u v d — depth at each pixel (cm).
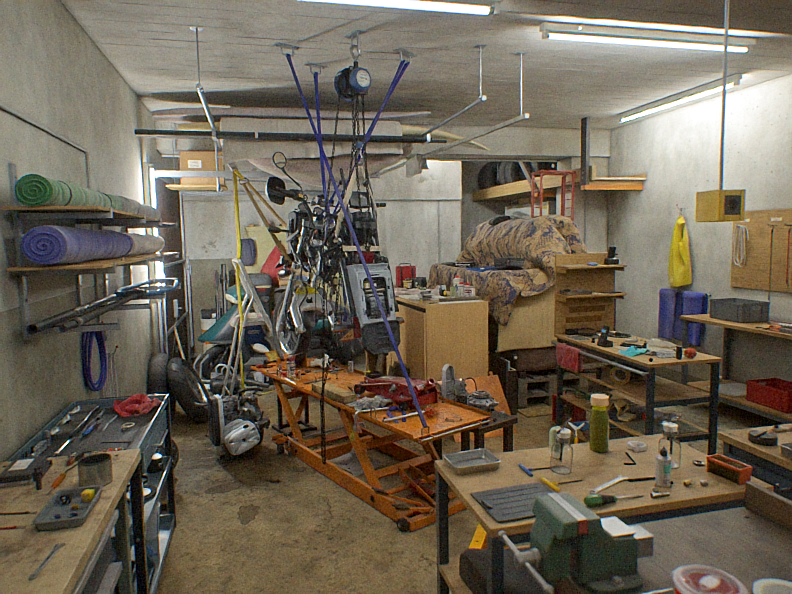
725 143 530.4
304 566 282.0
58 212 229.6
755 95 496.9
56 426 248.4
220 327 642.9
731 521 146.0
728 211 194.8
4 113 221.5
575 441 284.1
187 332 756.0
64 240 213.3
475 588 172.8
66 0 295.6
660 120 612.9
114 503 167.2
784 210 473.0
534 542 121.5
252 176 546.3
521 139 671.1
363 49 382.2
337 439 437.8
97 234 263.8
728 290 534.2
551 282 514.7
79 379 299.7
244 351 648.9
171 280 469.7
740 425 472.8
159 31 342.0
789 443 199.1
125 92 442.6
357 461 412.2
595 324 451.7
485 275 529.5
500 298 503.3
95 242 250.8
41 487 173.2
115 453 201.6
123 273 409.5
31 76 250.9
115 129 404.2
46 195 212.3
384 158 533.2
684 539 137.9
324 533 313.2
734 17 251.2
